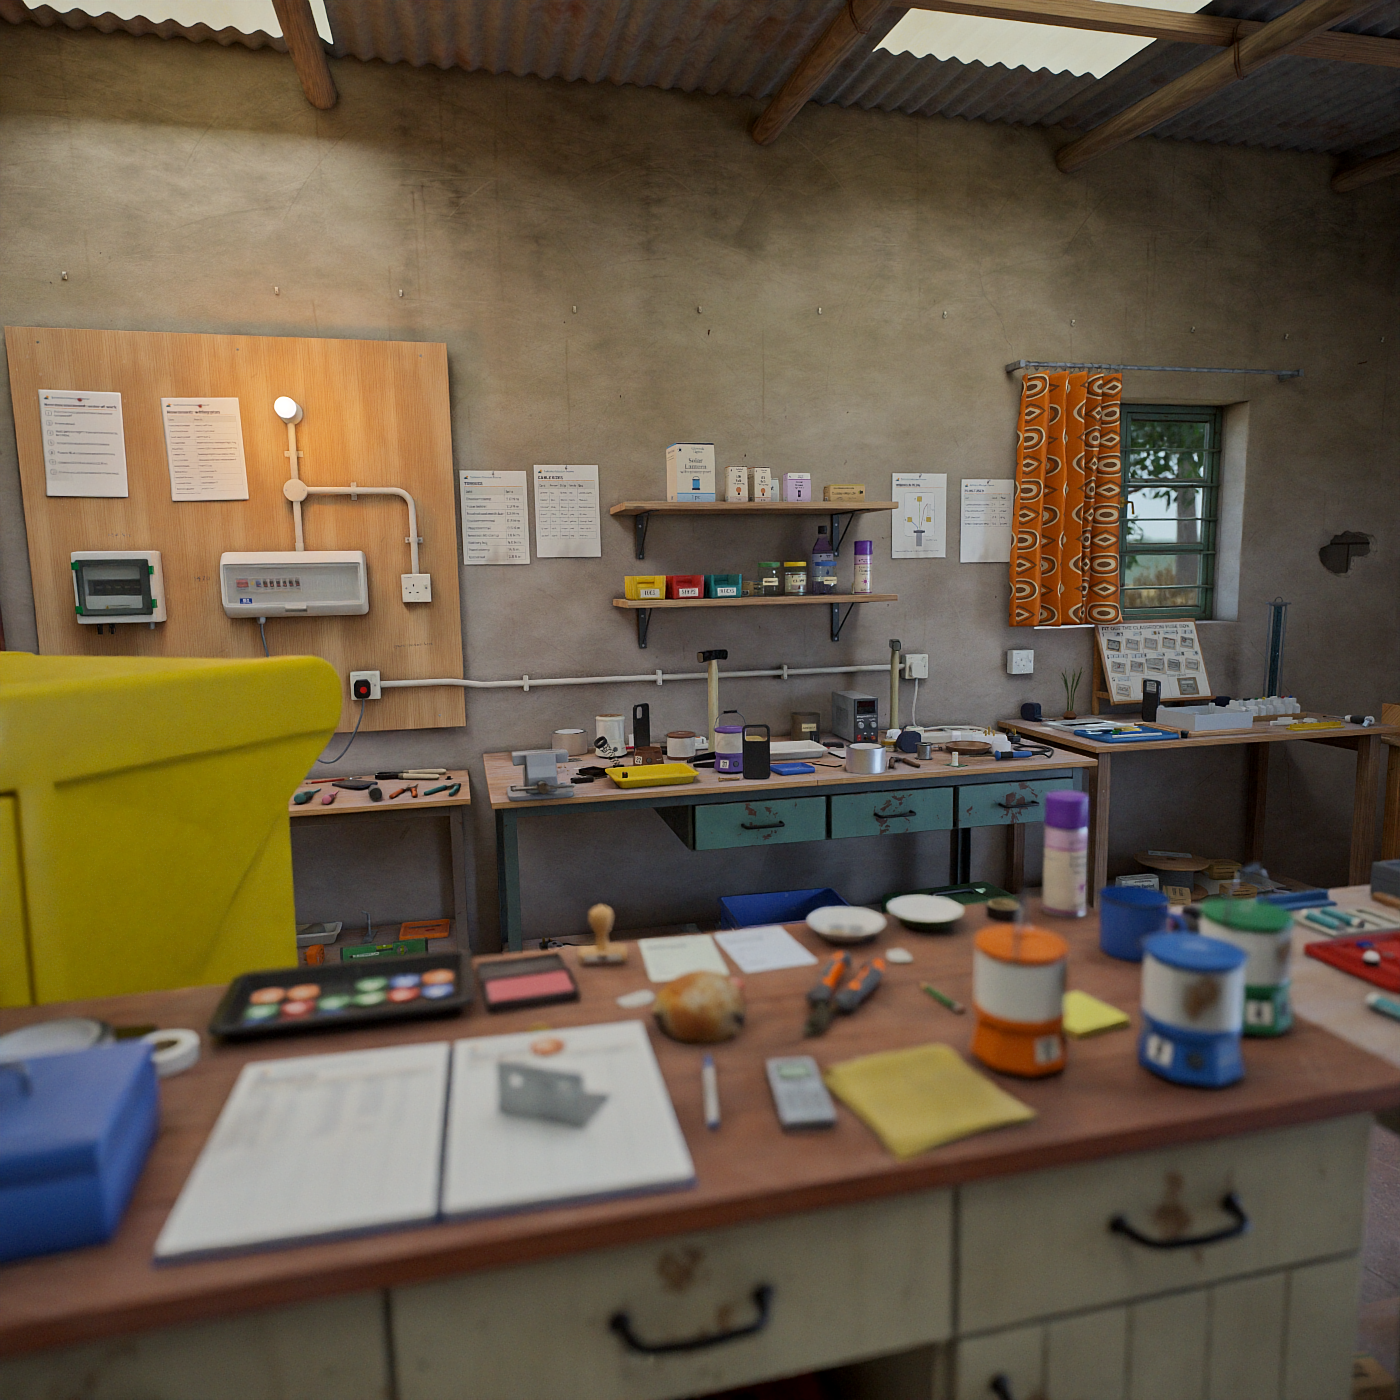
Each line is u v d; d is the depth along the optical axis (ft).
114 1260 2.520
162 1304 2.394
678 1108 3.175
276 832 5.756
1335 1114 3.211
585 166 10.374
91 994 4.602
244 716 5.357
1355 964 4.492
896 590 11.801
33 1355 2.418
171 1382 2.506
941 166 11.286
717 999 3.615
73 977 4.514
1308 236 12.544
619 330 10.661
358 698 10.152
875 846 12.159
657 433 10.892
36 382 9.309
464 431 10.408
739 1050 3.551
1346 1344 3.463
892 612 11.822
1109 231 11.886
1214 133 11.717
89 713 4.495
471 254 10.209
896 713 11.468
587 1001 3.979
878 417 11.479
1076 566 11.876
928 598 11.912
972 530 11.924
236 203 9.643
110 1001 4.068
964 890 10.614
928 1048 3.428
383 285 10.047
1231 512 13.009
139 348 9.475
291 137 9.685
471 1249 2.564
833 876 12.072
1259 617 13.082
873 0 7.810
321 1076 3.351
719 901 10.647
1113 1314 3.202
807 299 11.105
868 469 11.529
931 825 9.582
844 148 10.995
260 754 5.542
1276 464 12.849
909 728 10.973
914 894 10.640
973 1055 3.486
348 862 10.673
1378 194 12.707
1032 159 11.535
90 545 9.583
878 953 4.421
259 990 4.107
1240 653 13.077
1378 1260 6.793
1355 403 13.023
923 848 12.322
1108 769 10.649
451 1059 3.456
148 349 9.494
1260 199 12.316
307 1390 2.593
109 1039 3.247
